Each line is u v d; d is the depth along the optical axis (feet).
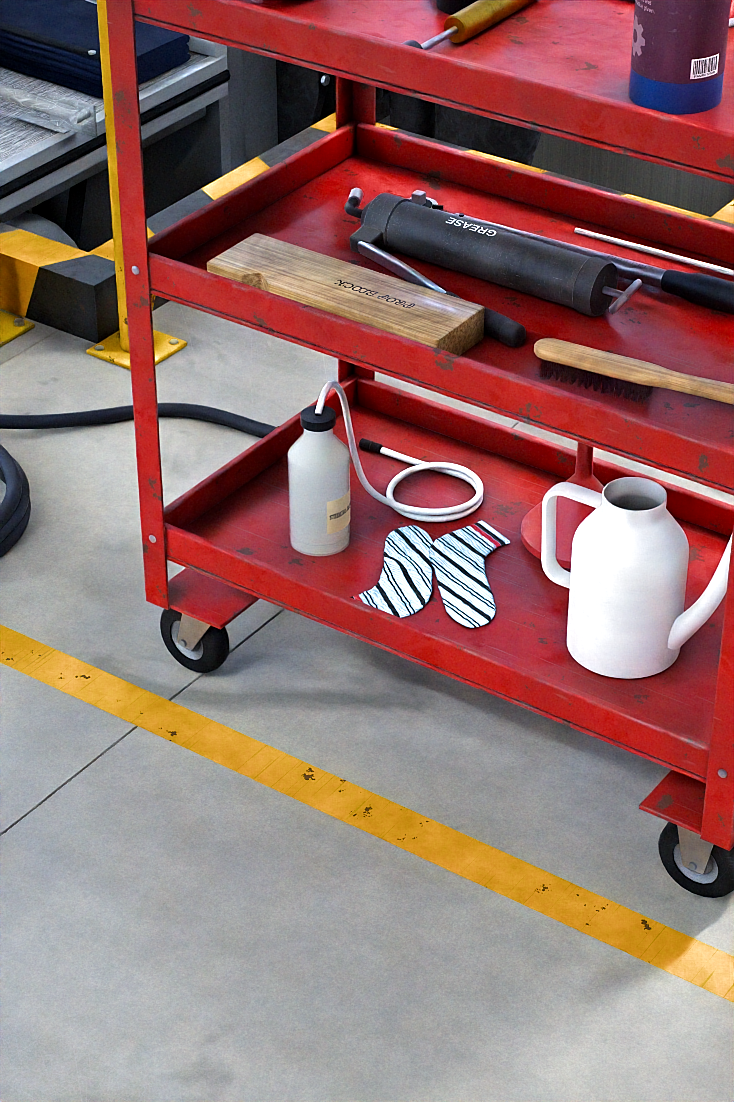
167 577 8.932
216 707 9.161
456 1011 7.786
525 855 8.434
